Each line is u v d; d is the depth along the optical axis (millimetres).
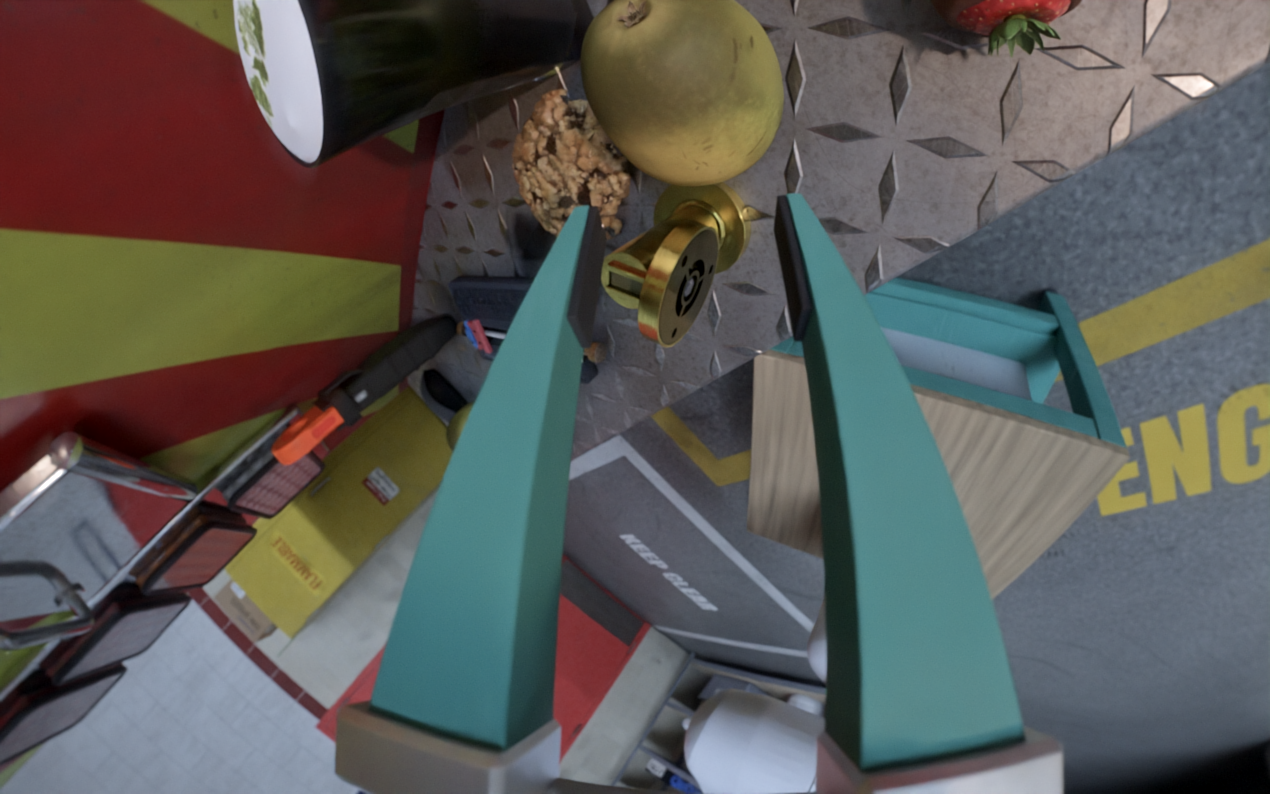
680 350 275
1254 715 545
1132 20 59
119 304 121
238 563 1568
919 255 157
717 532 1593
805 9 115
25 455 100
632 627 3208
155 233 119
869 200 154
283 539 1756
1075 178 391
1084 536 701
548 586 60
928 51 104
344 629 2111
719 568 1810
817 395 67
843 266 69
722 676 2913
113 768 949
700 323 251
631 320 281
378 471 2185
